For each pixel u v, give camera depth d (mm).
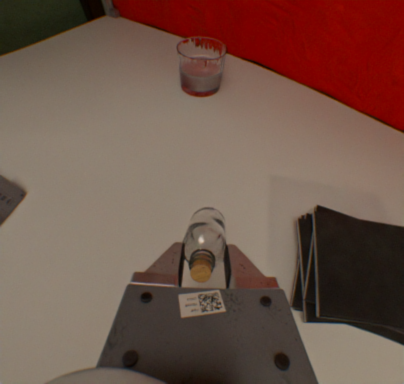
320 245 330
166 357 80
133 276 128
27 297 305
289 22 531
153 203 400
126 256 349
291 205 416
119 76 595
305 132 521
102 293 317
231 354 82
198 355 81
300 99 589
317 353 292
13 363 266
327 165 473
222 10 603
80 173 423
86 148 455
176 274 137
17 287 310
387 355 296
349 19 462
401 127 555
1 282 312
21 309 296
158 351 82
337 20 473
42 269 327
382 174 473
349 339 303
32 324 288
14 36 942
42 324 289
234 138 493
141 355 80
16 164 425
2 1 871
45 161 433
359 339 304
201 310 101
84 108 520
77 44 685
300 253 346
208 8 616
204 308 102
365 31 463
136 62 636
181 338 88
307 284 308
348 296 293
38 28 991
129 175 427
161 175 431
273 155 475
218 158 461
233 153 470
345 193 438
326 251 326
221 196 416
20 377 260
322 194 433
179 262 151
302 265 331
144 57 653
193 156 459
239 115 533
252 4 546
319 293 294
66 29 1083
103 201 395
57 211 379
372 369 286
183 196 411
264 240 378
